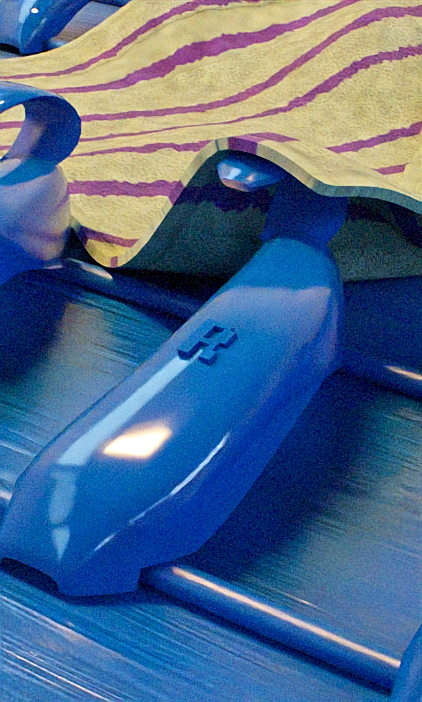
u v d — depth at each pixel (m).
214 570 0.323
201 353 0.331
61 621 0.301
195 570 0.310
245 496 0.354
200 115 0.642
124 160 0.547
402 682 0.271
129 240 0.489
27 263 0.411
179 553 0.313
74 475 0.312
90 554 0.305
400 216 0.475
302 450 0.377
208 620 0.306
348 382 0.415
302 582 0.321
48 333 0.431
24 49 0.735
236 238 0.439
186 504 0.310
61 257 0.447
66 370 0.410
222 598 0.303
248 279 0.364
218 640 0.299
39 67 0.702
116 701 0.279
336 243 0.459
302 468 0.368
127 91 0.670
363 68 0.645
